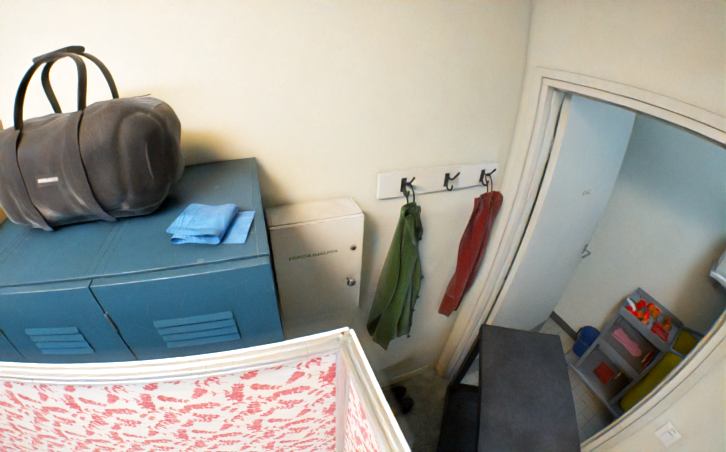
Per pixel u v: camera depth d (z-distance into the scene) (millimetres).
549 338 1204
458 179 1111
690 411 356
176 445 428
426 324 1601
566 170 1106
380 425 256
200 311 414
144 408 340
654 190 1319
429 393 1791
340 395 434
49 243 402
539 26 858
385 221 1114
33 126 353
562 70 812
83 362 386
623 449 552
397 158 998
